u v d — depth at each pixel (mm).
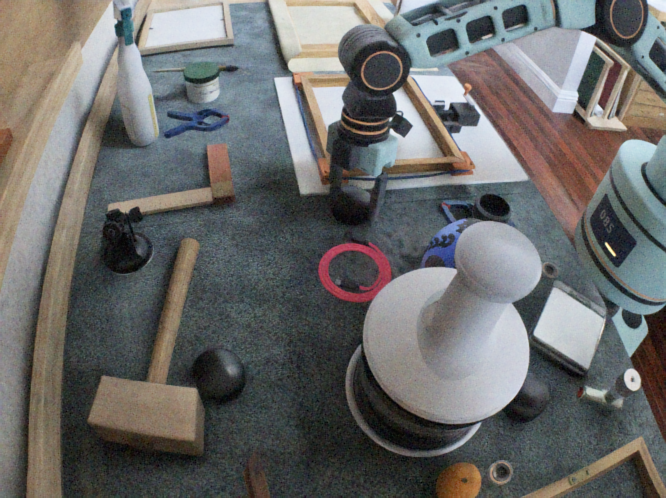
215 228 644
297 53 920
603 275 881
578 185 2169
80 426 433
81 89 746
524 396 469
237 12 1177
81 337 508
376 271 618
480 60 3011
